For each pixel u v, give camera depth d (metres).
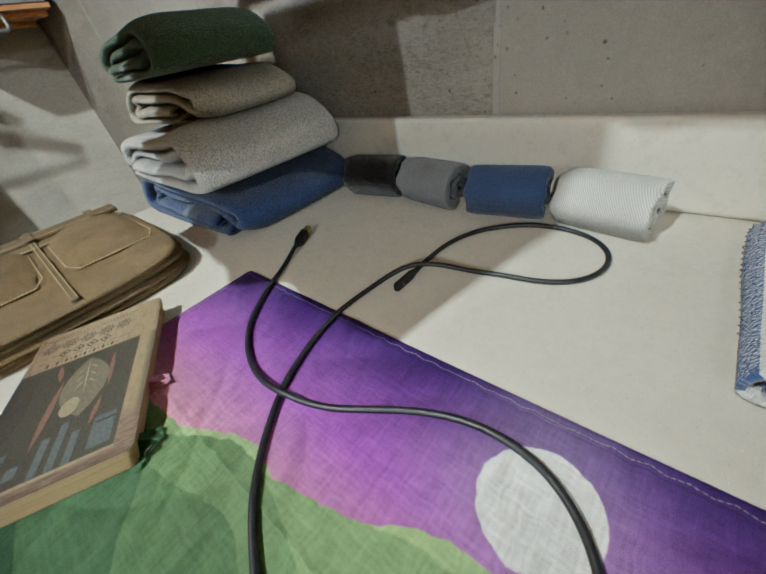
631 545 0.146
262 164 0.434
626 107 0.333
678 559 0.140
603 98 0.340
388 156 0.469
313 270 0.369
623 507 0.157
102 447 0.212
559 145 0.369
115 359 0.278
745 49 0.267
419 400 0.219
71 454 0.212
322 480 0.189
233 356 0.282
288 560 0.162
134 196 1.581
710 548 0.141
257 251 0.427
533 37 0.347
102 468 0.206
